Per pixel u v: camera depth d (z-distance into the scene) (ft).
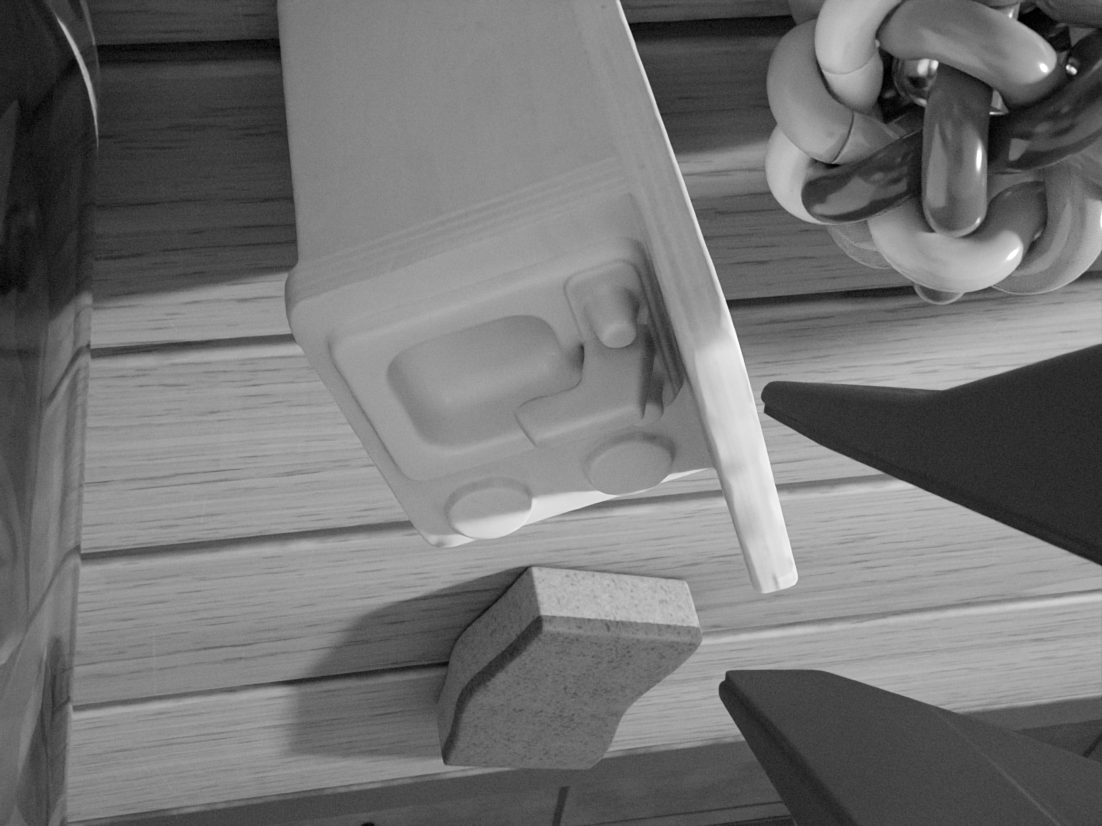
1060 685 2.056
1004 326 1.387
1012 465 0.314
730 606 1.724
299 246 0.796
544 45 0.837
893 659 1.905
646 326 0.806
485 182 0.781
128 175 1.062
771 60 0.937
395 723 1.811
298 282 0.777
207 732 1.745
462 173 0.791
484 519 0.939
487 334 0.854
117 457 1.316
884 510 1.611
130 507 1.377
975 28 0.823
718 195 1.180
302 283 0.776
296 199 0.821
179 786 1.843
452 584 1.580
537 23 0.852
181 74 1.003
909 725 0.438
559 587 1.562
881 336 1.366
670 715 1.926
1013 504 0.313
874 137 0.914
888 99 1.035
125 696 1.648
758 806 8.437
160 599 1.506
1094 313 1.394
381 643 1.654
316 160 0.837
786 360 1.371
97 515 1.378
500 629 1.589
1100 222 0.907
